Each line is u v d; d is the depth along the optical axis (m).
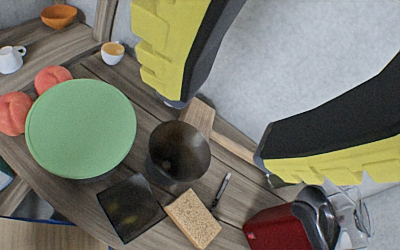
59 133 0.183
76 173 0.172
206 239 0.267
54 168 0.158
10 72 0.222
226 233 0.320
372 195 0.501
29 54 0.268
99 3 0.321
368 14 0.189
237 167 0.440
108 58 0.371
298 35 0.289
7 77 0.216
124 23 0.401
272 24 0.296
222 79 0.436
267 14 0.285
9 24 0.256
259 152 0.064
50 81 0.223
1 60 0.192
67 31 0.367
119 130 0.236
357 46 0.242
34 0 0.284
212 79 0.446
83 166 0.182
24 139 0.207
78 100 0.221
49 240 0.243
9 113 0.160
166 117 0.409
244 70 0.396
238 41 0.350
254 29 0.318
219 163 0.417
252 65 0.379
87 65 0.362
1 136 0.179
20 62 0.238
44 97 0.190
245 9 0.294
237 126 0.532
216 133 0.416
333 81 0.319
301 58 0.320
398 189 0.394
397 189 0.399
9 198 0.341
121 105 0.260
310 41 0.286
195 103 0.399
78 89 0.230
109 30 0.411
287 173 0.055
